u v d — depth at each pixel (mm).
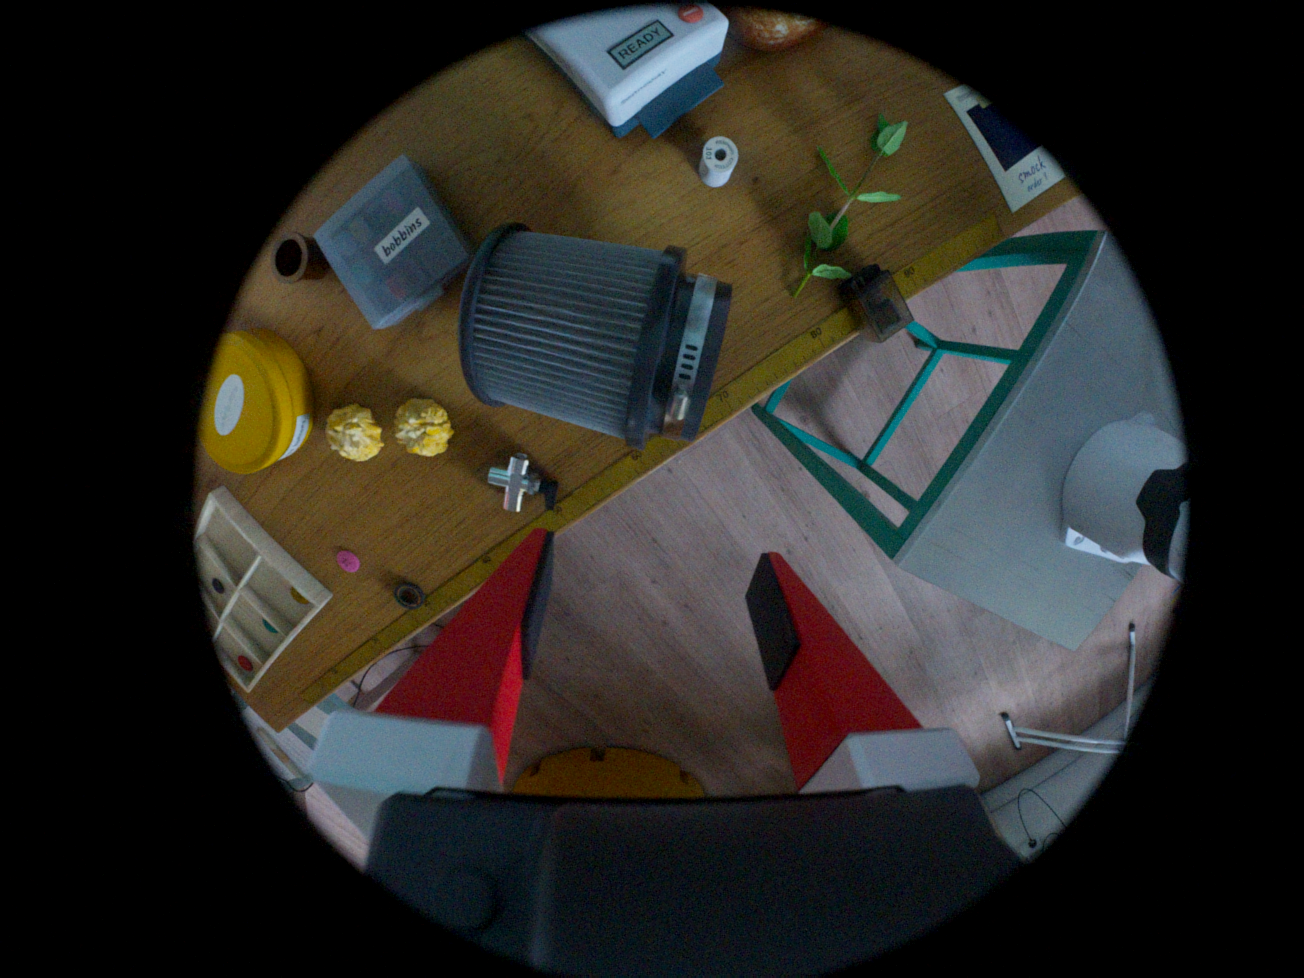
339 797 52
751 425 1332
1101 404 416
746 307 370
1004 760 2159
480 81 284
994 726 2016
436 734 58
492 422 396
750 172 328
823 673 88
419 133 296
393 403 382
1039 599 517
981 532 469
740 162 325
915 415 1349
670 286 242
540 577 97
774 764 1984
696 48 242
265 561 432
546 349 253
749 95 304
